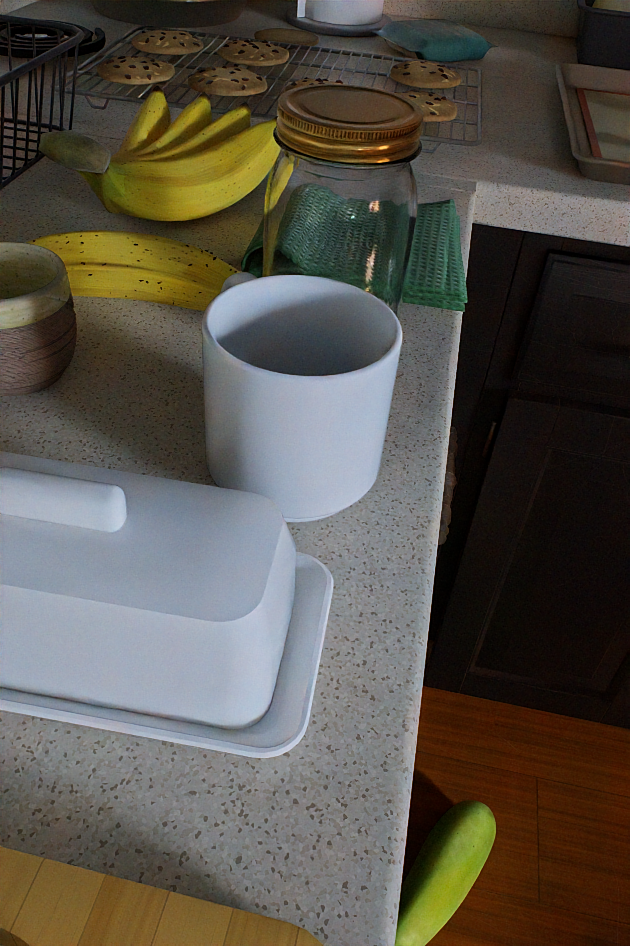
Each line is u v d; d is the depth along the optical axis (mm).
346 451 320
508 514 953
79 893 220
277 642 272
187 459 387
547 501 936
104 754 270
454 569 1062
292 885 243
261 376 292
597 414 837
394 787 269
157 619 245
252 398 300
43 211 582
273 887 242
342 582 336
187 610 244
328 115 372
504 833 1186
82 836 249
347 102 389
